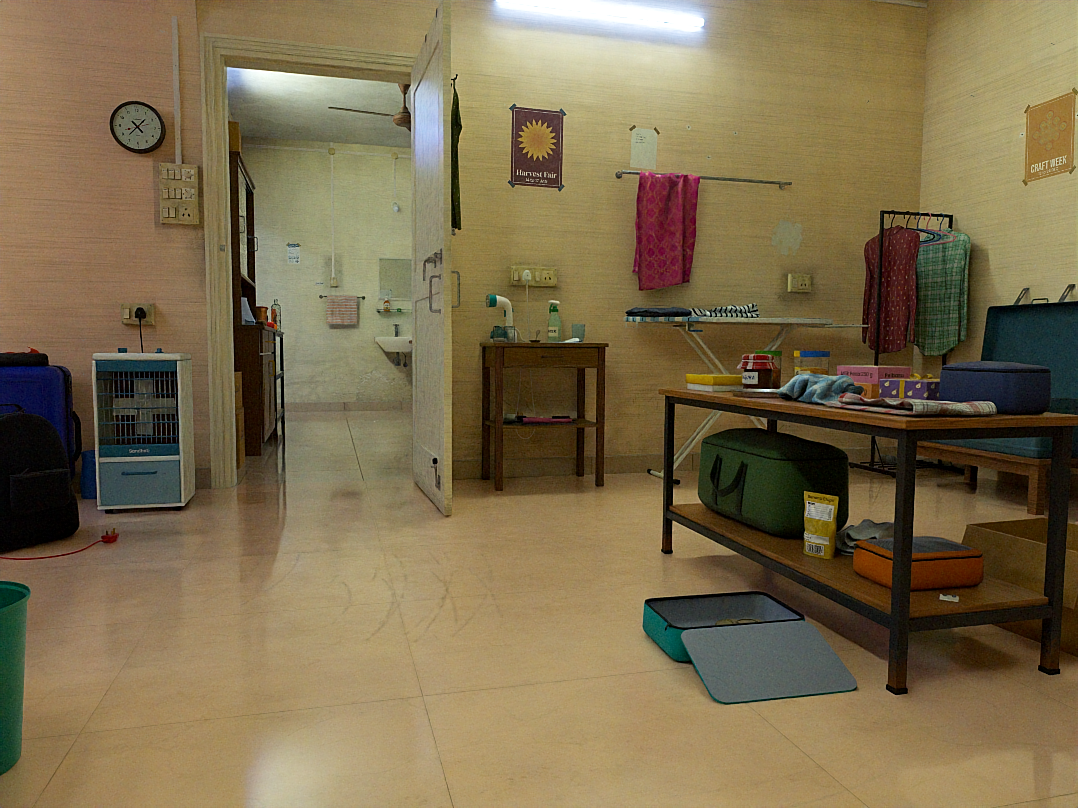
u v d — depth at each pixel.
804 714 1.519
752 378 2.408
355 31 3.895
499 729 1.450
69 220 3.631
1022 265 4.124
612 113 4.273
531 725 1.467
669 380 4.481
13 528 2.660
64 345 3.664
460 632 1.943
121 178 3.673
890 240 4.434
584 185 4.262
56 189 3.607
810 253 4.657
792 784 1.274
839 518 2.233
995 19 4.267
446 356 3.210
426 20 3.980
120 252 3.696
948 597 1.700
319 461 4.820
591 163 4.263
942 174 4.649
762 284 4.589
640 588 2.310
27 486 2.662
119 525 3.071
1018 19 4.126
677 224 4.286
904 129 4.760
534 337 4.254
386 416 7.979
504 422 4.001
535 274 4.193
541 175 4.195
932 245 4.571
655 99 4.331
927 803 1.223
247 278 5.371
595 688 1.628
